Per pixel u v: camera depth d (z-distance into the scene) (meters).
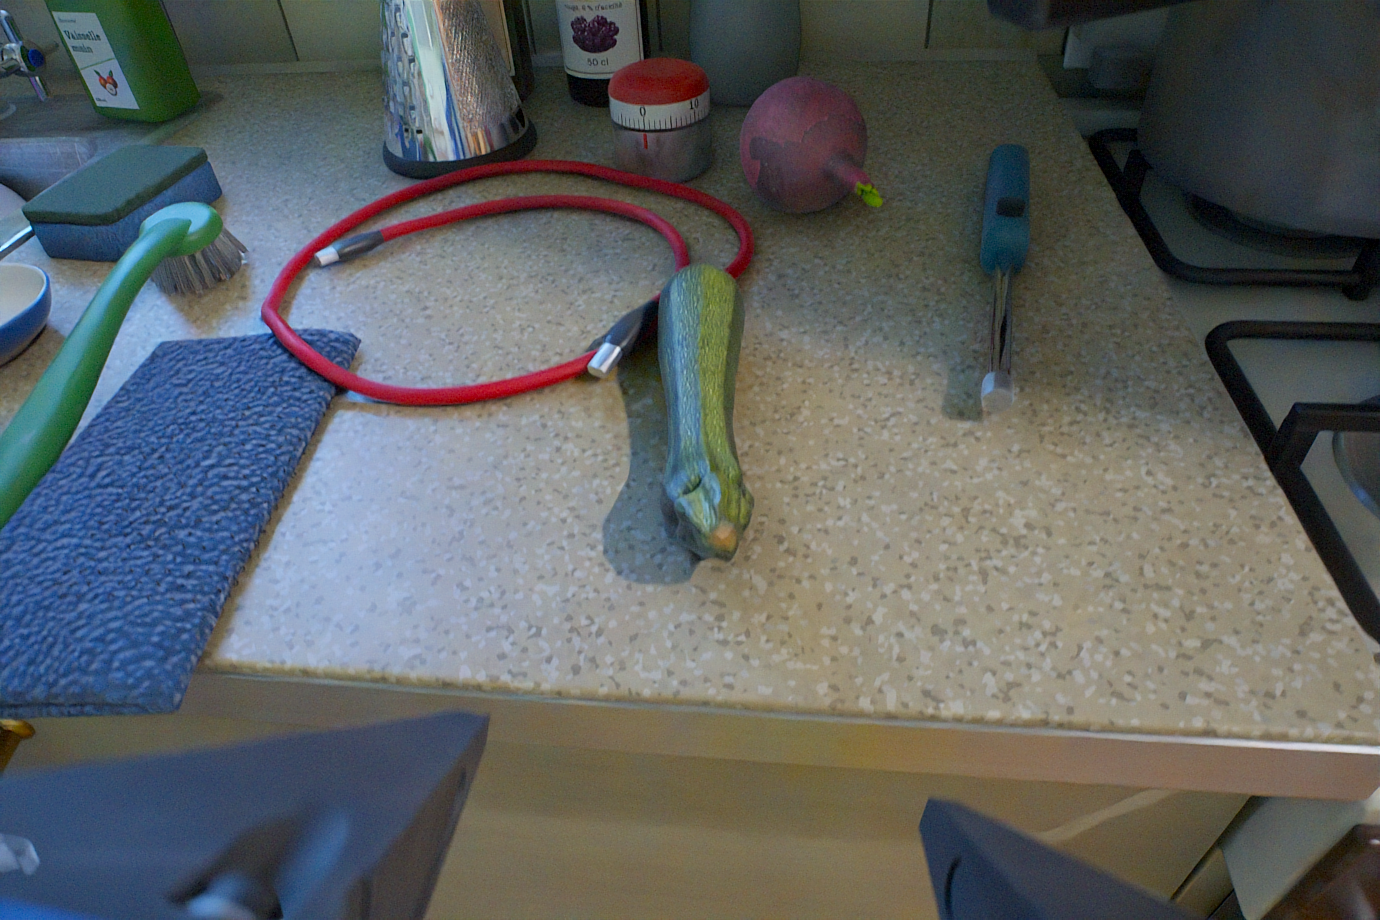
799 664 0.274
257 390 0.382
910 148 0.566
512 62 0.634
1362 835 0.277
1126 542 0.305
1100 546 0.304
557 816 0.400
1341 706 0.253
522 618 0.293
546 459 0.353
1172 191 0.595
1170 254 0.500
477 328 0.429
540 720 0.283
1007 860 0.096
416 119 0.548
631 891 0.450
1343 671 0.262
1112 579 0.293
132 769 0.073
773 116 0.456
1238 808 0.334
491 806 0.401
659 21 0.705
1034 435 0.350
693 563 0.308
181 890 0.057
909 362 0.390
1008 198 0.434
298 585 0.309
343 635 0.291
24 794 0.064
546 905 0.476
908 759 0.275
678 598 0.296
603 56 0.618
